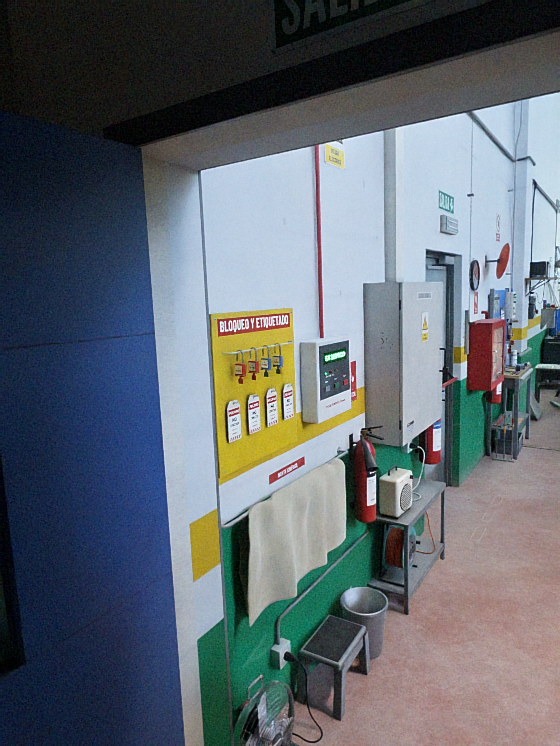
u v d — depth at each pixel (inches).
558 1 22.35
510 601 116.86
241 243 72.90
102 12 38.11
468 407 190.87
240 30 31.85
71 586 34.24
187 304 45.06
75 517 34.23
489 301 212.12
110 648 37.22
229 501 73.56
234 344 71.97
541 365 304.31
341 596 103.14
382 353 107.60
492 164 204.08
